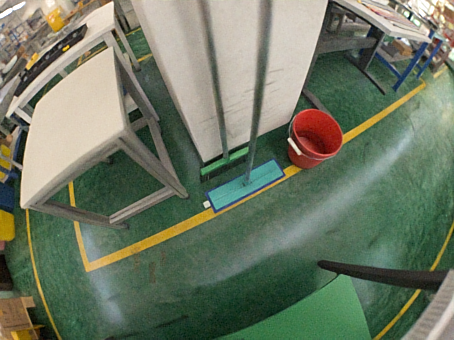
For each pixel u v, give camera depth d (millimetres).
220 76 454
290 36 399
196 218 924
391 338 467
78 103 408
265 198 929
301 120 868
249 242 860
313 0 288
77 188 1053
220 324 717
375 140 983
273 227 874
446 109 1042
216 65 363
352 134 1012
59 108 422
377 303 620
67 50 458
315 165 904
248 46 393
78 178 1081
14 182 1186
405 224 757
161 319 739
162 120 1164
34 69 429
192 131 618
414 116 1030
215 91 439
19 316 466
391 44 1072
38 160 356
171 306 767
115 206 983
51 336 613
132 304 773
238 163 1009
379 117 1046
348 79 1199
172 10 239
